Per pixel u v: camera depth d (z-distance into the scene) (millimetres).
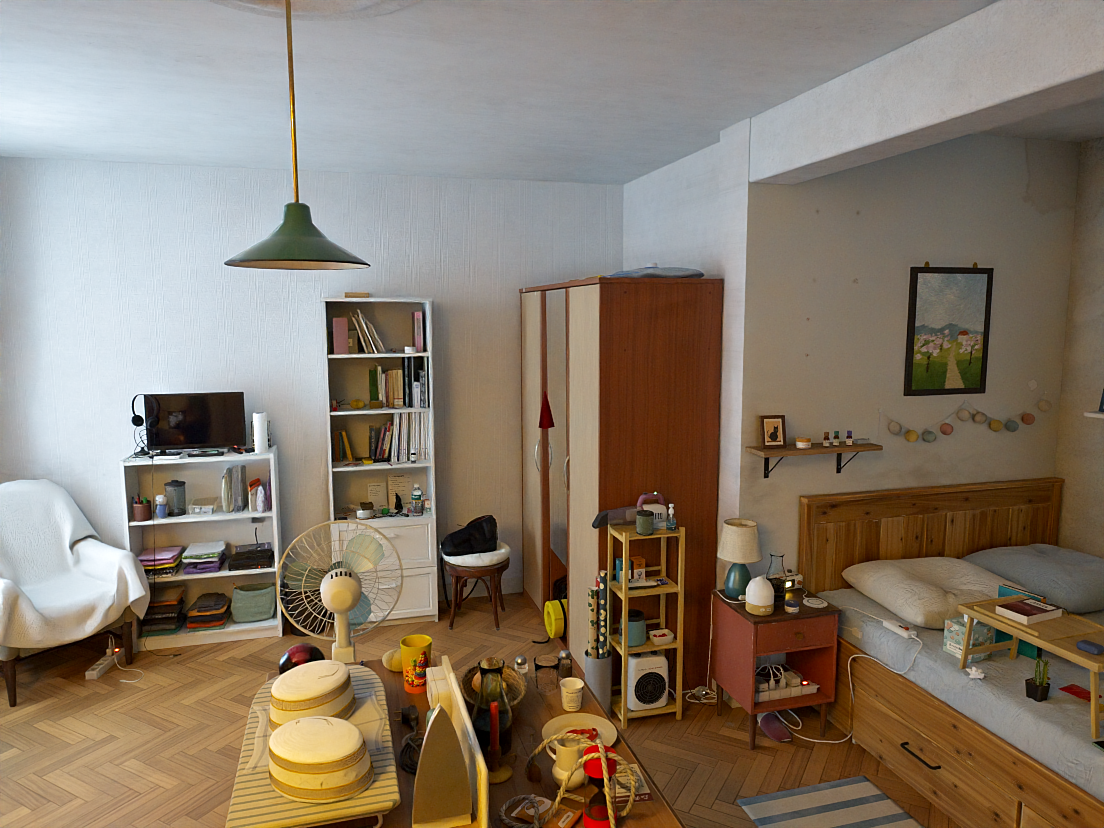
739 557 3246
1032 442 3848
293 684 1618
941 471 3715
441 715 1389
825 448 3346
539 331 4335
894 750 2965
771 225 3310
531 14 2116
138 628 4169
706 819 2749
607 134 3525
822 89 2747
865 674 3108
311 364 4501
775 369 3398
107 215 4124
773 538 3499
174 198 4202
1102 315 3635
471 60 2496
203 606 4230
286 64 2530
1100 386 3657
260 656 4077
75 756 3156
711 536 3620
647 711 3402
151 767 3077
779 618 3107
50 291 4093
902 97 2369
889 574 3288
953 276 3582
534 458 4551
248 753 1522
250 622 4342
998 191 3613
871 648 3118
